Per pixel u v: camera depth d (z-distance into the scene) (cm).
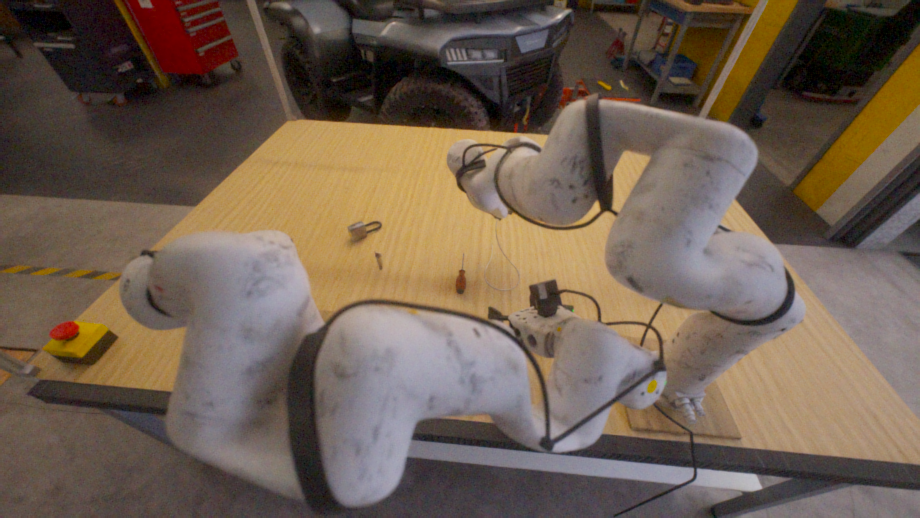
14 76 378.3
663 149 32.6
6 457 118.6
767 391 69.7
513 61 181.8
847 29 353.2
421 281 88.3
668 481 98.8
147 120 308.9
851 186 213.6
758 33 294.9
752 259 31.6
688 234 30.3
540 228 104.8
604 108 34.5
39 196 224.6
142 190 232.4
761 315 40.0
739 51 121.3
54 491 112.1
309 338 26.8
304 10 243.2
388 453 23.3
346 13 256.4
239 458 23.9
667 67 338.7
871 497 116.9
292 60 276.7
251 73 405.6
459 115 191.5
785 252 204.7
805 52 397.9
